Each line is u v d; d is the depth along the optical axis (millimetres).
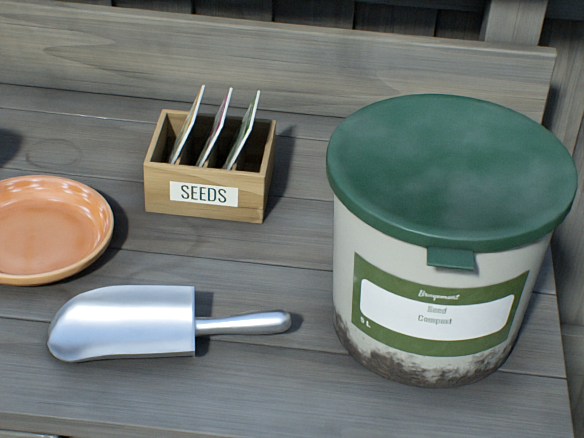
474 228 892
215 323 1023
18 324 1050
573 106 1442
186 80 1331
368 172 943
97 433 974
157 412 975
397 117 1009
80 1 1424
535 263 951
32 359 1017
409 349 980
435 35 1410
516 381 1025
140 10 1294
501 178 945
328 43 1281
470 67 1281
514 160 966
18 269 1096
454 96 1035
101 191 1211
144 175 1158
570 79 1420
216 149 1216
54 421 970
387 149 970
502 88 1294
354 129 990
